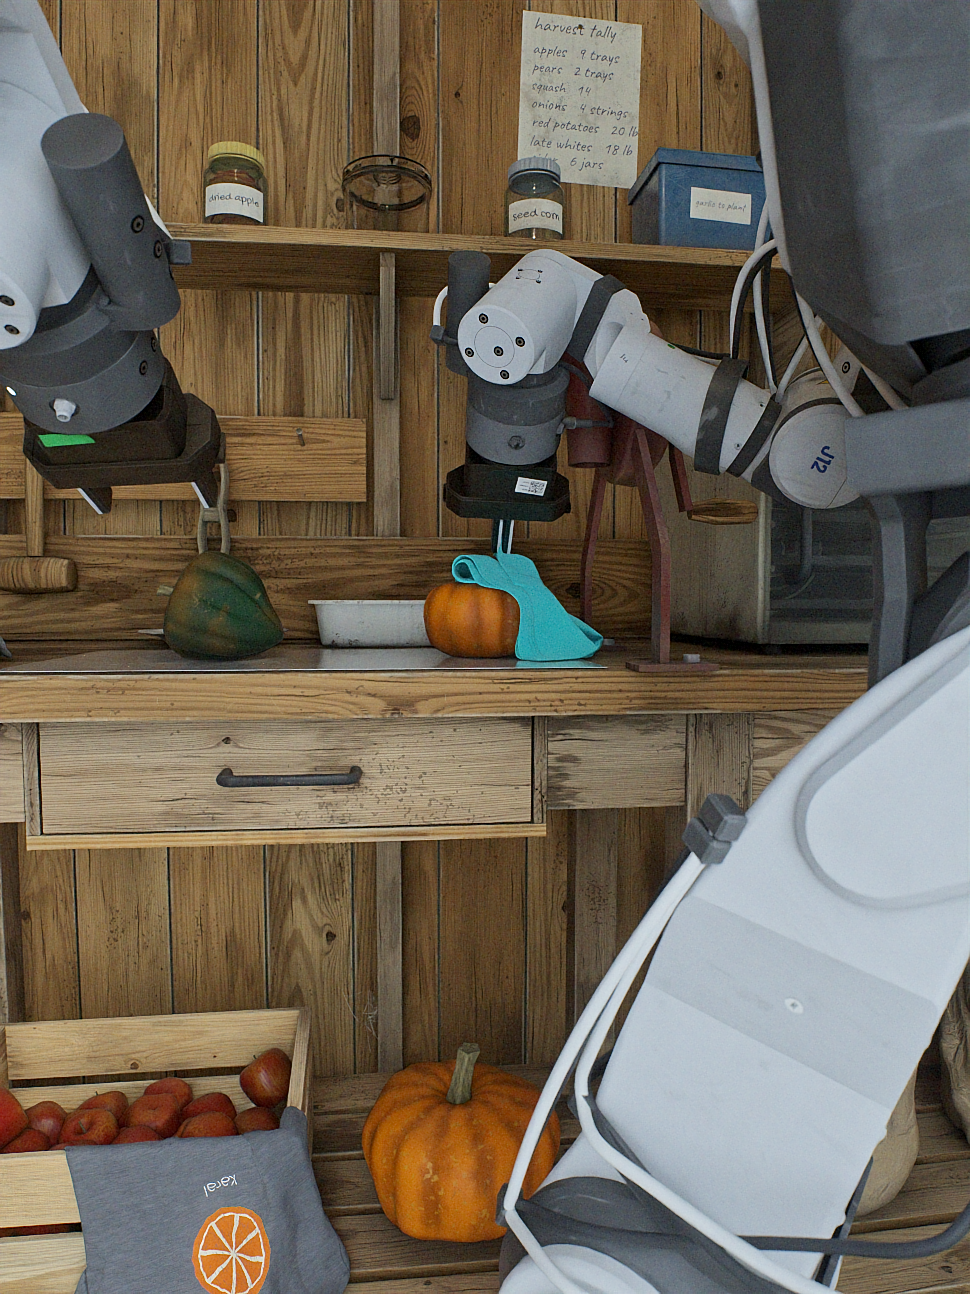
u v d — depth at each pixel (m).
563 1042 1.373
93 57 1.203
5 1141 0.904
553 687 0.704
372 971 1.330
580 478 1.322
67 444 0.501
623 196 1.304
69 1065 1.055
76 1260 0.804
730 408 0.638
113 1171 0.797
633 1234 0.355
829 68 0.267
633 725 0.759
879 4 0.249
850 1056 0.319
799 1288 0.301
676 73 1.302
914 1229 0.920
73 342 0.408
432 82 1.261
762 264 0.610
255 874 1.300
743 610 0.937
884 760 0.280
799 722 0.777
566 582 1.251
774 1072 0.345
